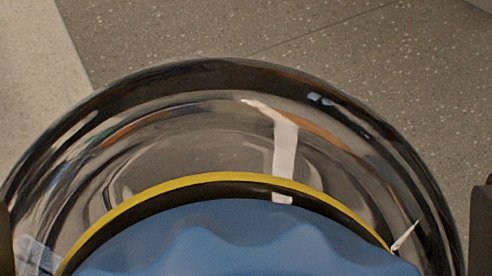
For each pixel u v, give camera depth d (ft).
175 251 0.248
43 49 1.924
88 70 4.787
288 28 5.073
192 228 0.252
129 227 0.326
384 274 0.253
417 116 4.984
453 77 5.119
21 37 1.927
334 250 0.252
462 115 5.032
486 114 5.060
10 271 0.326
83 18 4.902
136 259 0.263
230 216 0.294
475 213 0.318
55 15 1.960
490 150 4.975
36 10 1.958
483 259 0.307
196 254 0.247
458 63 5.161
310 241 0.251
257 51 4.987
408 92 5.034
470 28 5.269
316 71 4.994
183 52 4.914
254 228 0.273
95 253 0.320
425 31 5.209
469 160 4.930
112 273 0.249
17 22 1.940
